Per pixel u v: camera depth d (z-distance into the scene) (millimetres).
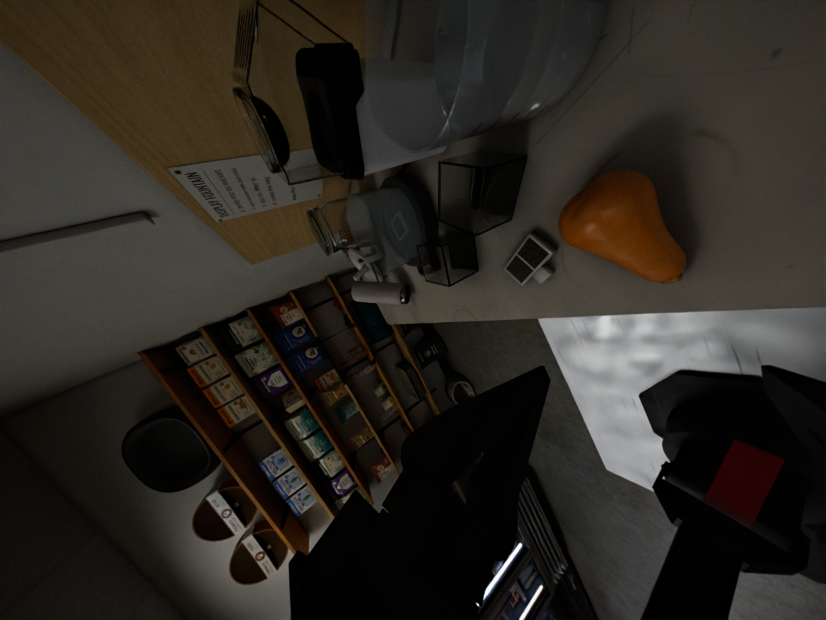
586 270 262
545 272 293
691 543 238
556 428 1632
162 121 313
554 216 262
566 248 268
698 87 151
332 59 196
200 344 1584
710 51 142
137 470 1503
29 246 399
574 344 462
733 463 257
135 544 1606
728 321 273
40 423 1442
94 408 1541
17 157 295
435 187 399
